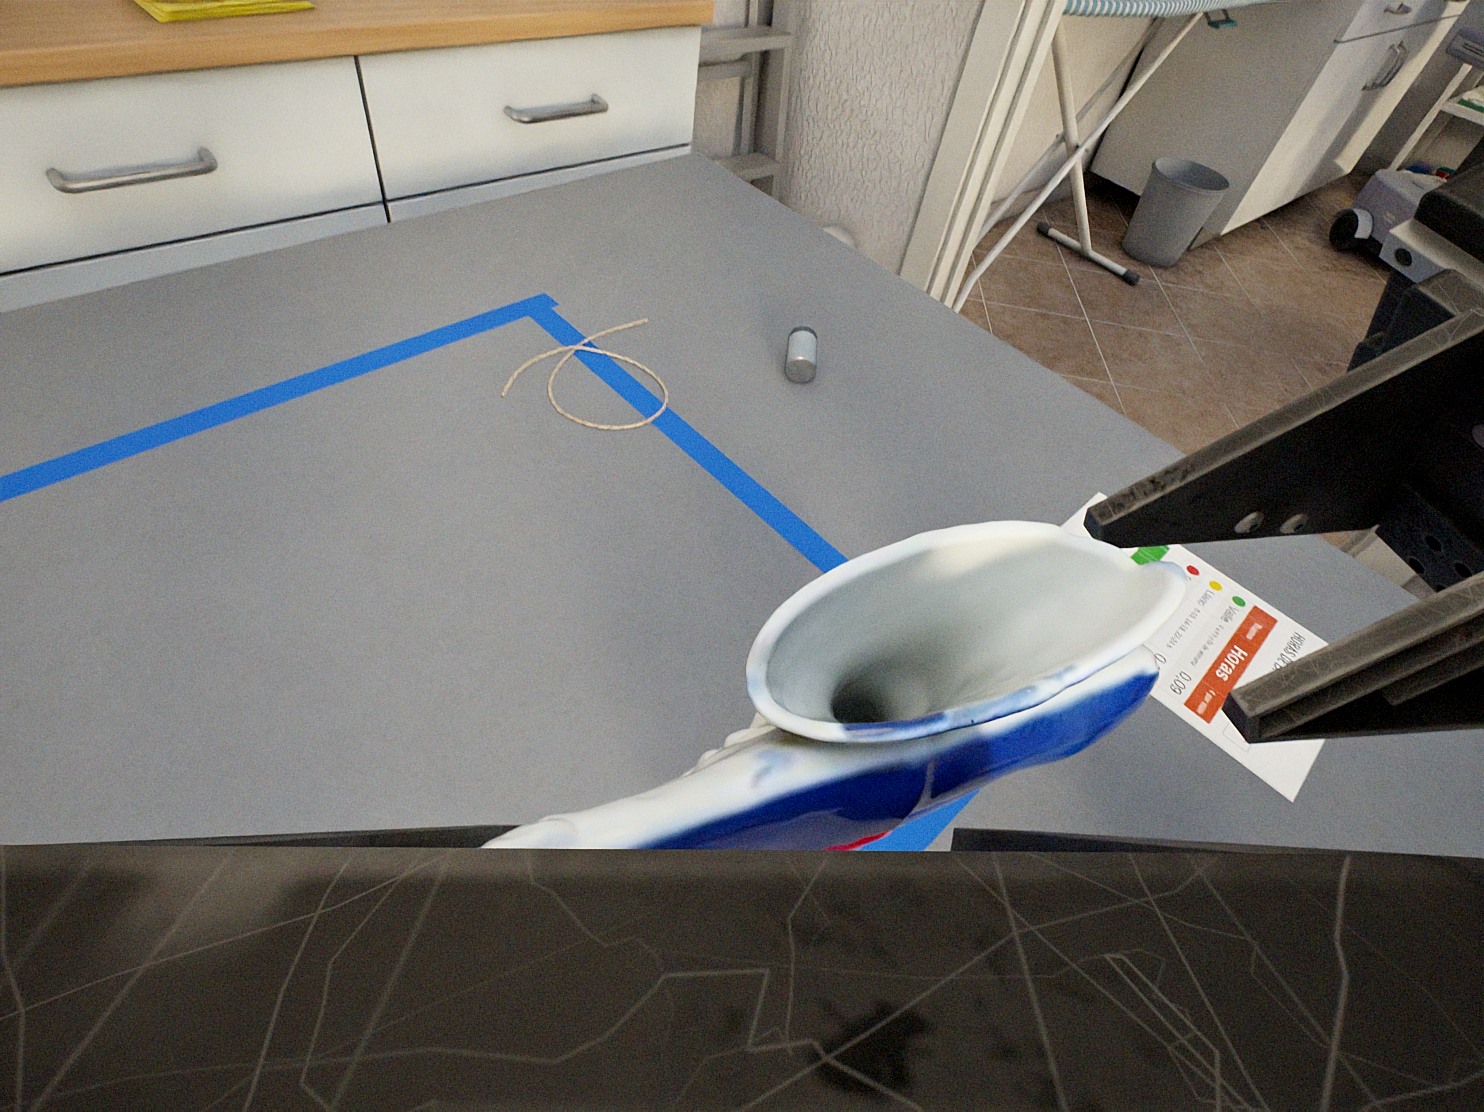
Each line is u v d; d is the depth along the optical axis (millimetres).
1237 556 602
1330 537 1808
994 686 106
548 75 927
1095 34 2392
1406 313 150
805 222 871
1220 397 2146
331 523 497
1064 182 2845
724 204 872
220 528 482
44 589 437
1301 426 137
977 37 1268
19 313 585
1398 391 139
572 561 505
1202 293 2558
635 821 81
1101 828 434
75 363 559
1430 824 467
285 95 767
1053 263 2546
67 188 676
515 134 946
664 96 1048
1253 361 2306
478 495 531
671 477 570
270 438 538
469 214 777
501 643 457
